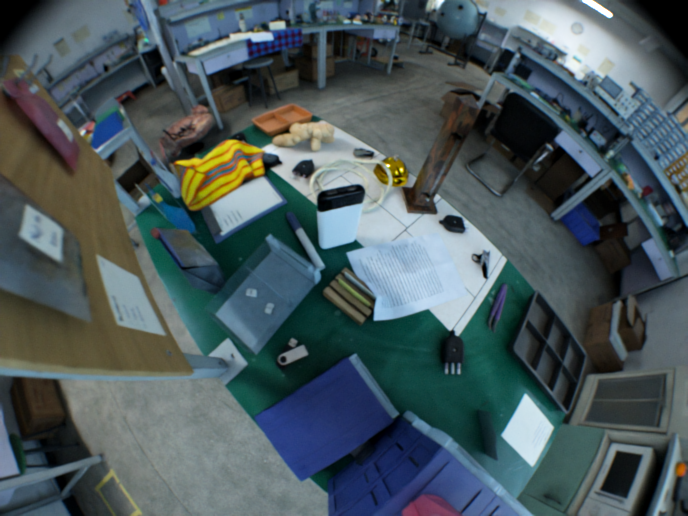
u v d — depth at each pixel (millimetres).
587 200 1533
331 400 284
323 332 363
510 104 921
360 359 353
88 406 851
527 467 288
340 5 1411
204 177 423
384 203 452
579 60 1619
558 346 369
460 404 333
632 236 1317
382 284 393
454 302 390
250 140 513
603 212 1427
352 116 1751
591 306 1274
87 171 194
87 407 847
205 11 834
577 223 1413
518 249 1370
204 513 758
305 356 350
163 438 877
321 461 256
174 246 281
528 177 1701
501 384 345
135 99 2184
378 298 361
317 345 357
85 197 167
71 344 77
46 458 569
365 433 272
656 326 734
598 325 1085
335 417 277
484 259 394
